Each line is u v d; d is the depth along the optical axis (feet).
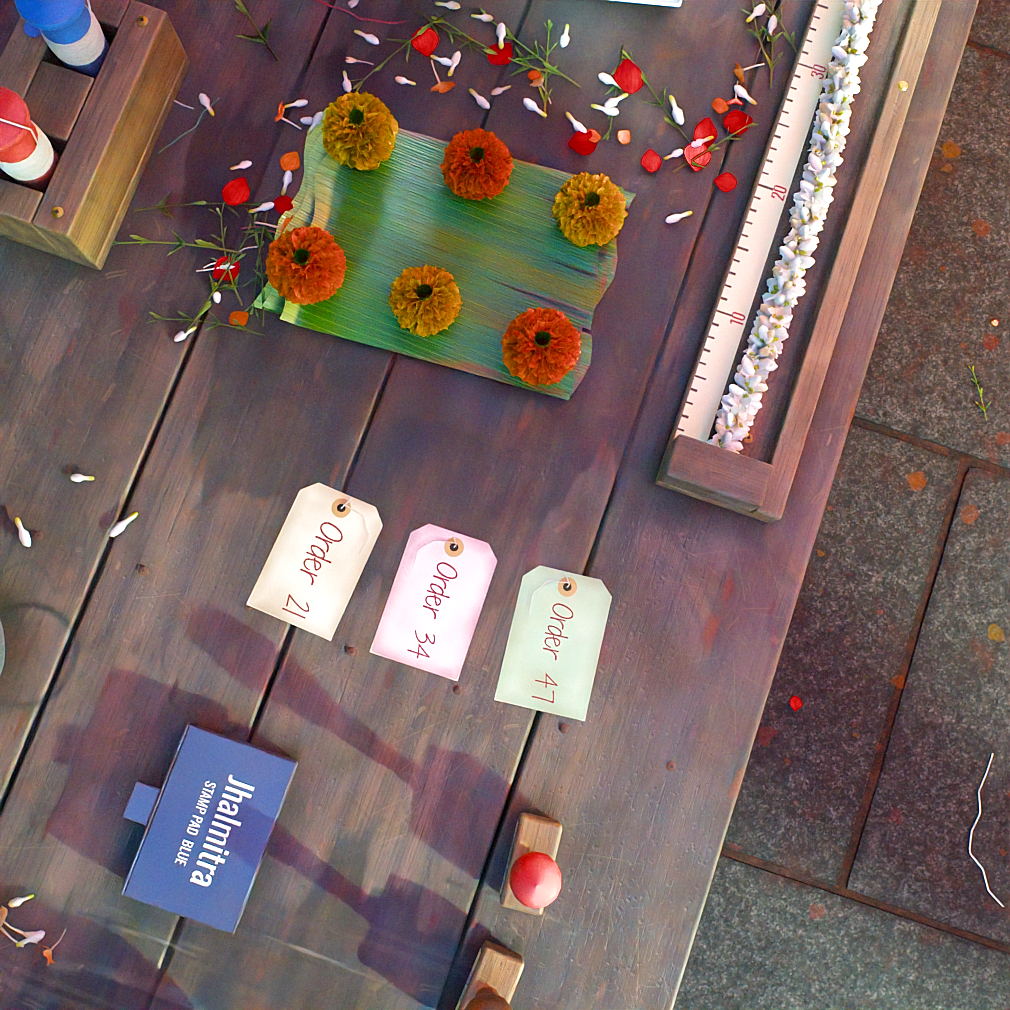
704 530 2.312
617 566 2.294
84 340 2.335
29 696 2.215
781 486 2.241
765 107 2.468
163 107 2.380
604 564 2.294
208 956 2.146
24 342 2.330
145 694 2.222
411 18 2.474
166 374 2.328
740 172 2.441
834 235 2.379
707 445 2.197
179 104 2.425
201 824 2.127
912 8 2.435
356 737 2.221
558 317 2.248
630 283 2.391
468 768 2.218
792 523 2.320
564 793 2.218
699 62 2.478
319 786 2.203
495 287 2.362
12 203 2.163
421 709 2.233
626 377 2.357
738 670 2.268
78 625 2.243
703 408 2.308
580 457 2.325
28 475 2.285
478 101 2.432
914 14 2.418
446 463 2.315
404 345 2.335
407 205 2.389
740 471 2.190
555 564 2.289
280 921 2.161
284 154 2.414
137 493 2.286
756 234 2.373
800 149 2.407
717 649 2.273
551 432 2.333
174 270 2.365
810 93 2.429
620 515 2.311
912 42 2.407
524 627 2.261
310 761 2.211
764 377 2.265
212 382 2.328
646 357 2.365
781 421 2.287
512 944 2.169
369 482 2.303
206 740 2.152
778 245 2.372
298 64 2.449
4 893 2.154
